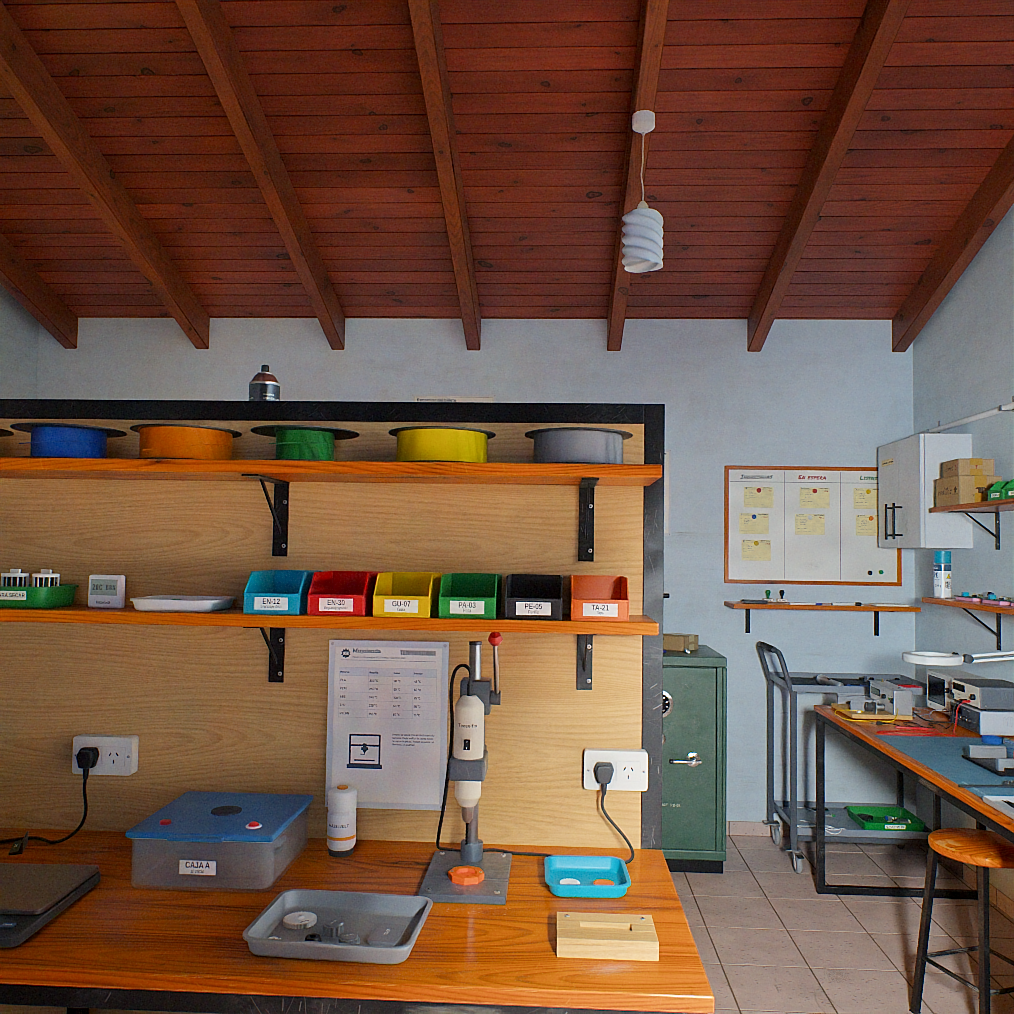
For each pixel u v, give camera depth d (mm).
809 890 3687
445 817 1685
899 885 3760
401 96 3224
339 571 1705
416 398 4586
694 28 2917
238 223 3930
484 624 1522
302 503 1731
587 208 3766
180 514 1742
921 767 2645
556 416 1713
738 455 4490
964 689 3235
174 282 4234
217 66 2925
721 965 3008
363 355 4616
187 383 4656
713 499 4485
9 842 1637
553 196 3702
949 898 3622
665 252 4030
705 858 3851
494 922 1320
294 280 4325
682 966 1189
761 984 2875
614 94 3185
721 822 3855
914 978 2721
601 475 1491
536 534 1705
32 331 4656
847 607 4179
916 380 4422
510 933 1283
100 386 4679
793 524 4446
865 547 4422
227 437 1624
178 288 4280
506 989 1123
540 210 3787
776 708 4415
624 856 1615
